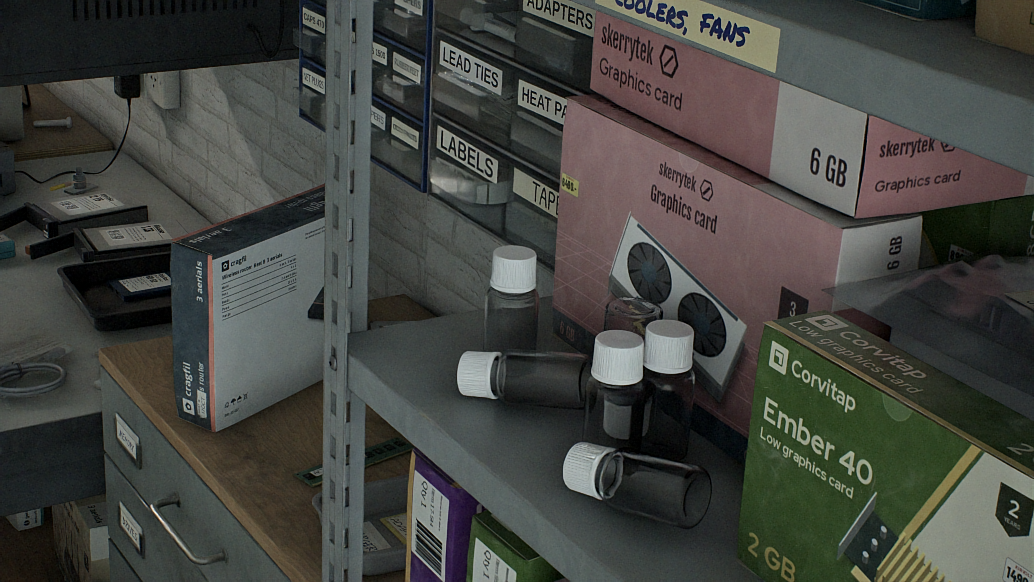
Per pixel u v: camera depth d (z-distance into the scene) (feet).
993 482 2.634
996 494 2.632
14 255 8.146
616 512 3.419
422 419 3.791
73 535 8.454
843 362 2.922
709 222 3.597
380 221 7.130
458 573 4.118
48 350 7.180
